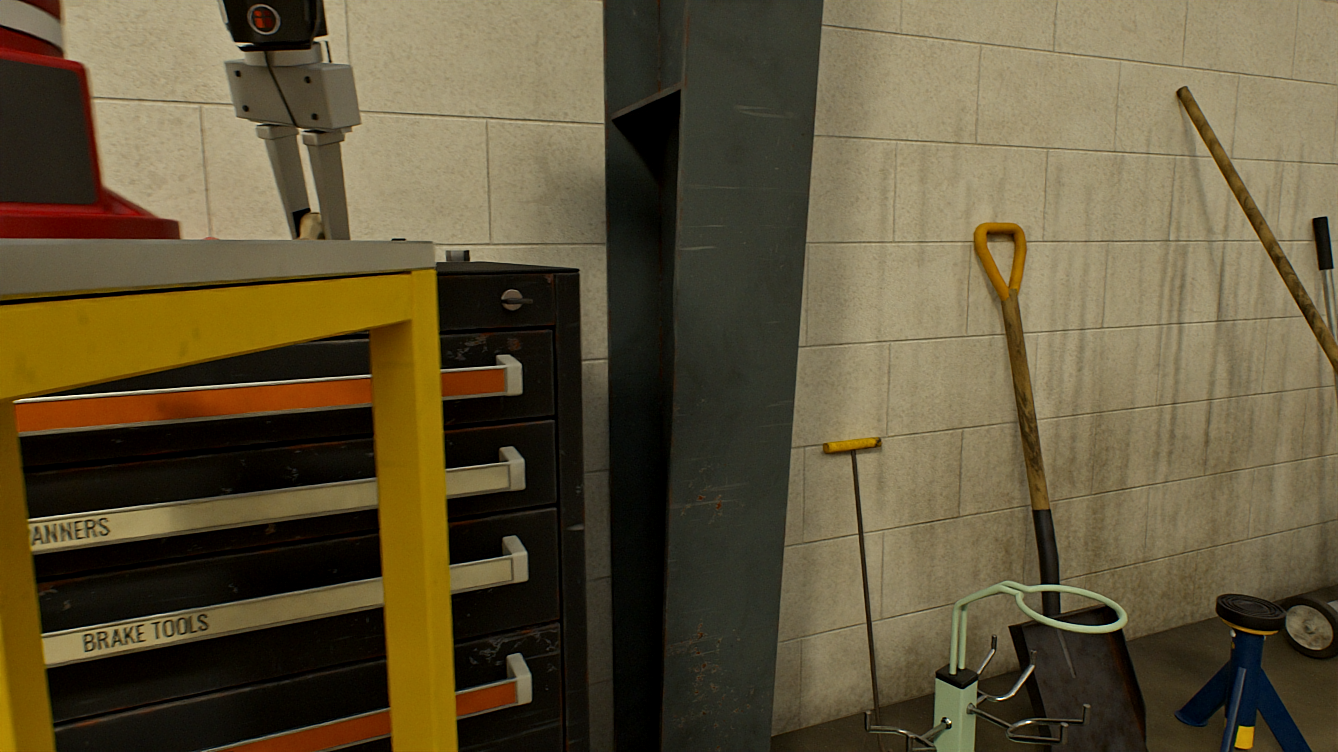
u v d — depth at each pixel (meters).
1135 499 2.017
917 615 1.788
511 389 0.772
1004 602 1.886
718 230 1.104
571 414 0.845
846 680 1.733
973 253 1.719
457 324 0.785
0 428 0.508
